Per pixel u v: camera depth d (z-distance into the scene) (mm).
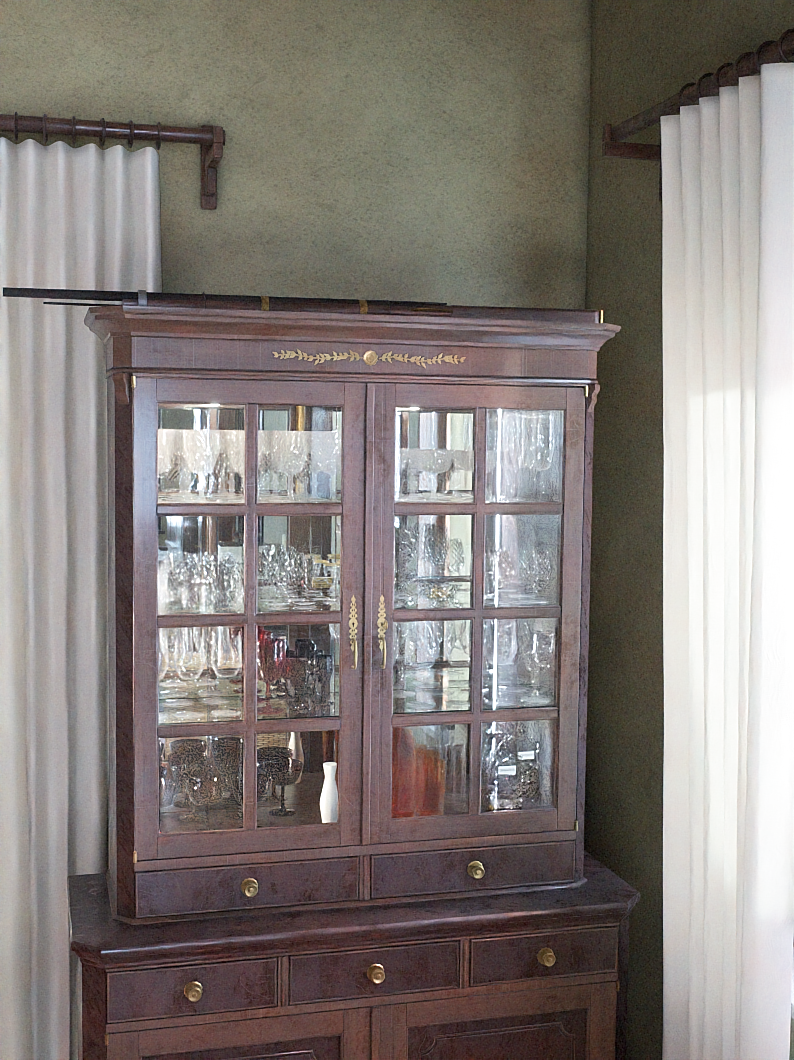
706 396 2636
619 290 3474
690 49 3086
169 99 3357
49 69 3276
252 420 2777
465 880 2980
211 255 3414
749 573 2509
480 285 3609
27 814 3307
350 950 2813
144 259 3148
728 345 2541
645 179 3320
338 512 2841
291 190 3455
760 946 2471
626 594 3449
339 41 3458
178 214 3385
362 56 3476
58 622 3225
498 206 3605
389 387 2845
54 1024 3383
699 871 2779
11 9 3242
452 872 2970
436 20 3520
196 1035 2737
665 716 2862
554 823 3026
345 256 3506
